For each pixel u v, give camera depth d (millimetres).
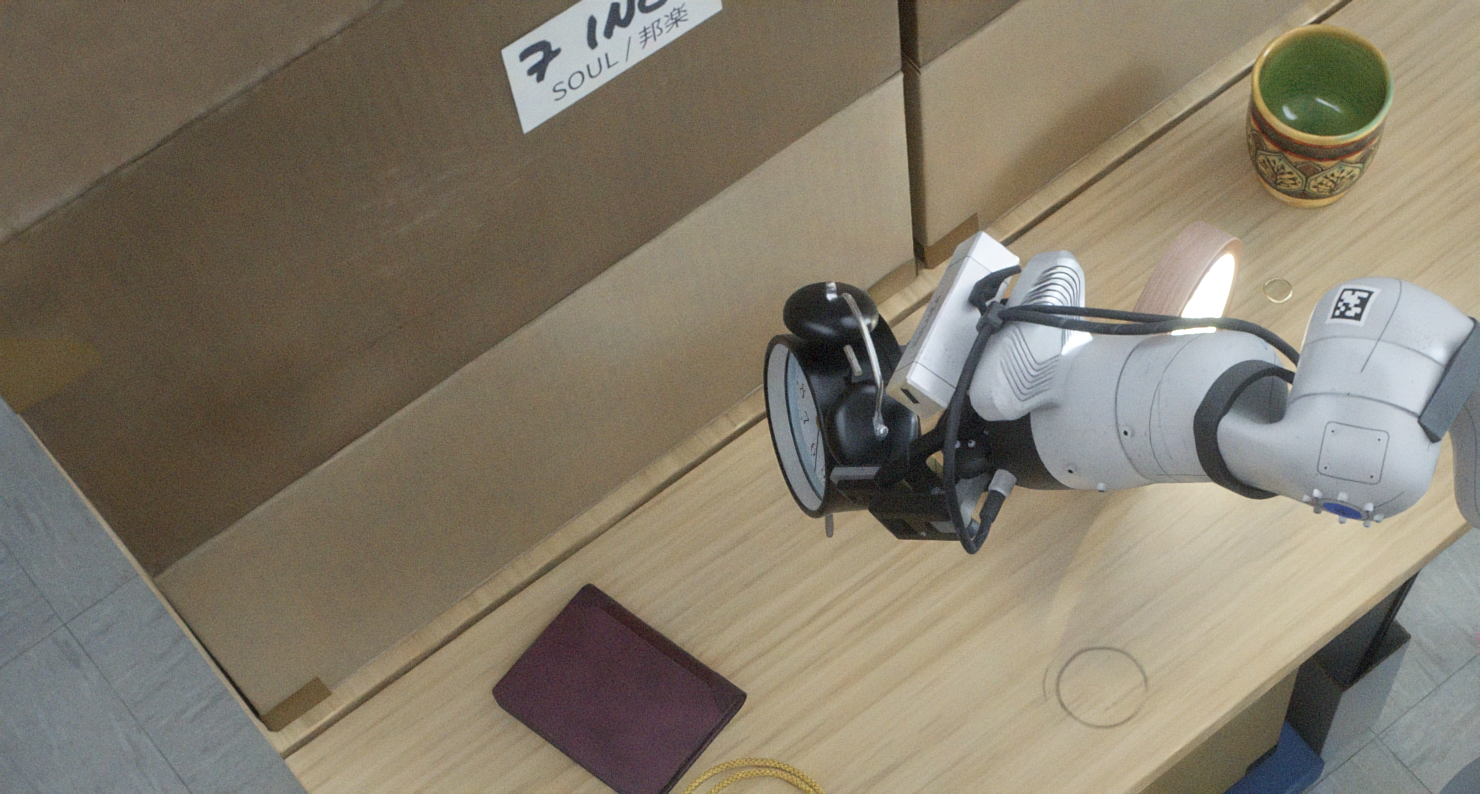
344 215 1053
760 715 1368
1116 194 1497
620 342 1294
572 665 1360
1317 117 1493
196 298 1029
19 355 981
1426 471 976
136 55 946
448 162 1075
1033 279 1066
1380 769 2157
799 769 1356
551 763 1357
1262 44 1539
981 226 1480
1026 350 1053
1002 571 1401
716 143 1210
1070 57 1391
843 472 1192
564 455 1347
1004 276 1046
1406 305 972
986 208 1465
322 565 1262
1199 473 1049
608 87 1114
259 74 954
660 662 1360
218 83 950
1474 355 978
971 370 1052
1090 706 1369
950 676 1376
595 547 1408
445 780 1354
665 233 1243
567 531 1412
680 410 1398
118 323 1008
